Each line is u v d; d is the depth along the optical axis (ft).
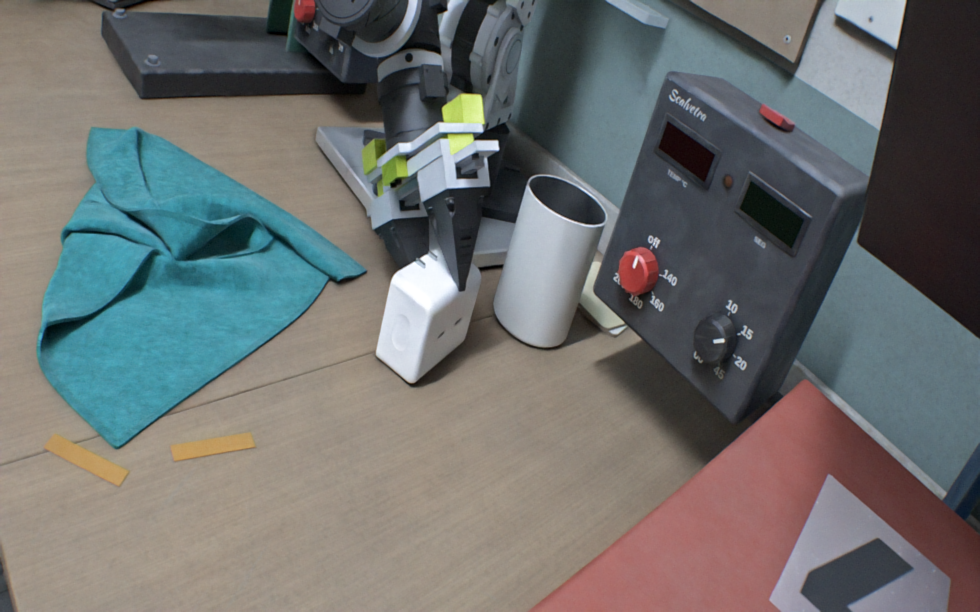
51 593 1.046
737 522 1.034
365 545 1.368
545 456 1.757
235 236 1.978
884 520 1.166
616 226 1.829
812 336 2.242
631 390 2.116
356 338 1.858
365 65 2.792
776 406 1.348
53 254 1.671
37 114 2.150
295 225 2.155
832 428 1.355
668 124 1.669
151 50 2.589
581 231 1.946
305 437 1.530
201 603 1.145
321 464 1.488
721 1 2.269
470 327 2.081
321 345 1.787
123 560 1.146
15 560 1.060
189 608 1.130
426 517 1.478
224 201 1.985
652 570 0.903
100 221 1.703
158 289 1.708
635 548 0.924
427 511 1.492
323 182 2.455
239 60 2.794
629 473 1.814
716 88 1.701
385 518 1.438
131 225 1.754
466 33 2.247
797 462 1.216
